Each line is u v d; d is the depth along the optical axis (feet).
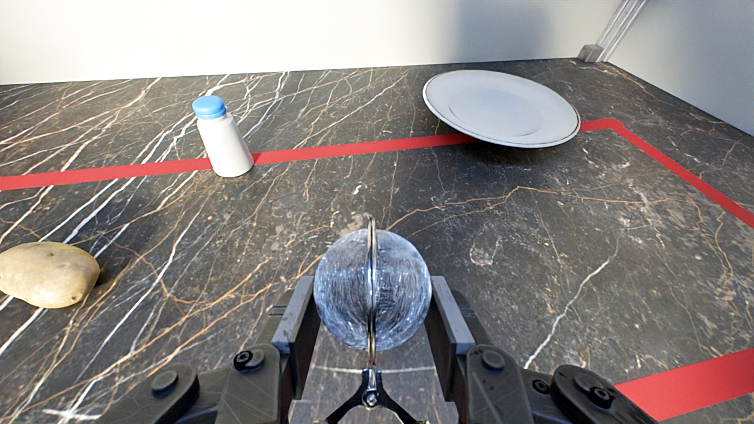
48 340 0.853
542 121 1.606
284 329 0.257
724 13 1.866
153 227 1.149
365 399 0.286
